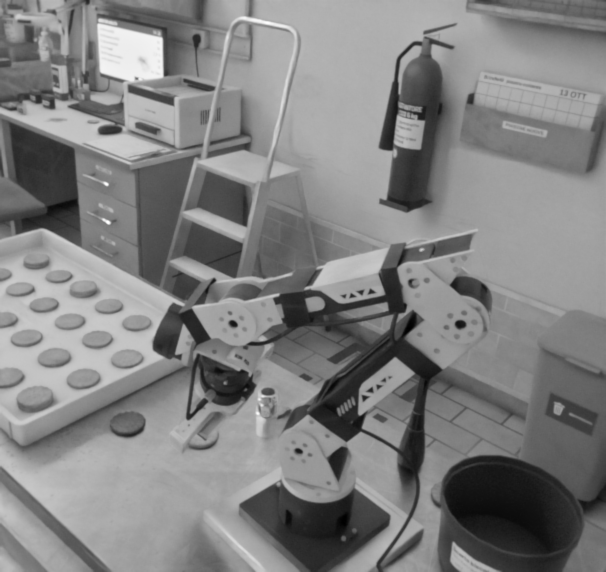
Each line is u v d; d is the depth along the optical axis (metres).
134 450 1.043
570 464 2.196
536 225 2.392
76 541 0.897
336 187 2.917
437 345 0.732
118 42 3.334
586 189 2.245
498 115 2.309
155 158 2.775
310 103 2.872
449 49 2.405
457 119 2.465
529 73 2.251
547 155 2.242
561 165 2.223
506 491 0.948
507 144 2.319
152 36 3.163
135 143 2.918
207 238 3.171
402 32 2.502
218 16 3.060
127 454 1.034
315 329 3.141
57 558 0.861
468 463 0.928
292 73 2.426
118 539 0.894
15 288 1.432
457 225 2.594
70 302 1.411
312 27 2.751
